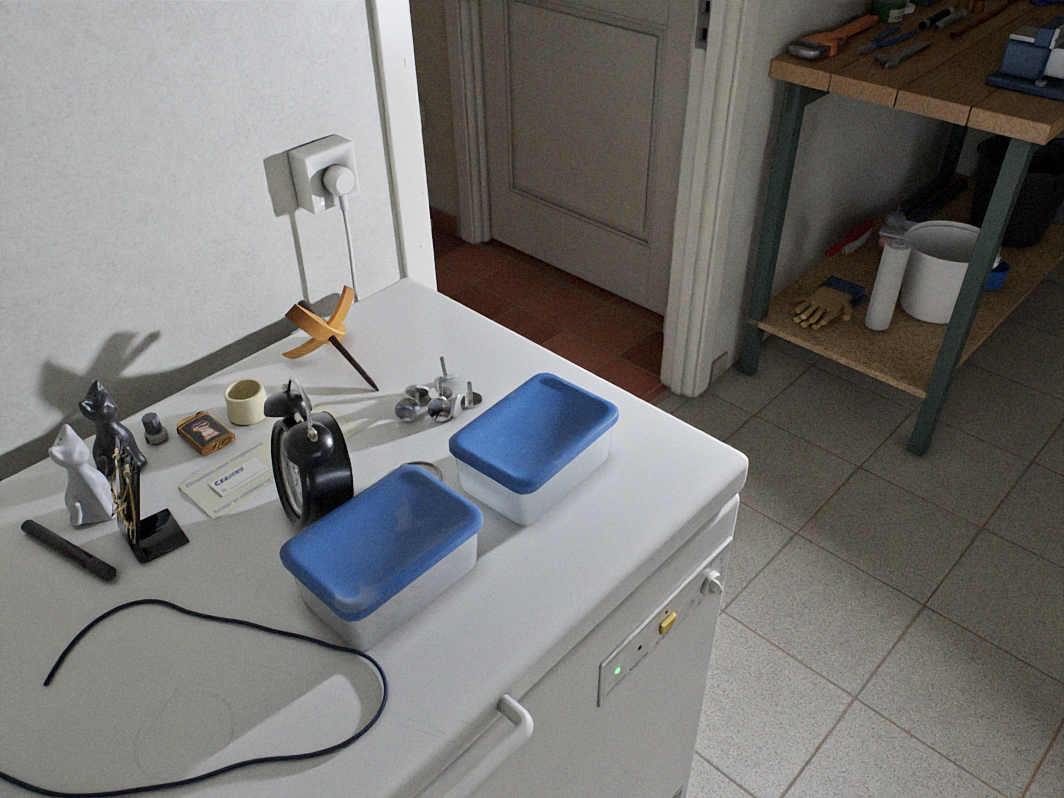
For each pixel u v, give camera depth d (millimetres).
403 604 848
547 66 2632
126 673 806
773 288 2567
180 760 740
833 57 2005
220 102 1093
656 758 1264
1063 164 2672
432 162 3126
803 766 1632
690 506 957
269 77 1127
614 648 963
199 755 743
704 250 2188
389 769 730
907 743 1662
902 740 1667
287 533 934
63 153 985
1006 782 1602
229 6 1052
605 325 2754
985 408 2409
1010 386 2481
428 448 1034
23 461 1104
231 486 989
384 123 1289
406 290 1306
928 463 2246
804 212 2500
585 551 907
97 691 792
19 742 756
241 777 727
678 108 2374
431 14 2779
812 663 1798
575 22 2484
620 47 2418
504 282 2964
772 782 1608
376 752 741
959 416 2386
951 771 1619
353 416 1082
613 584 882
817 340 2343
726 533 1075
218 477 1002
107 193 1039
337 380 1139
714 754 1651
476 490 979
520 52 2681
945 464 2242
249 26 1080
